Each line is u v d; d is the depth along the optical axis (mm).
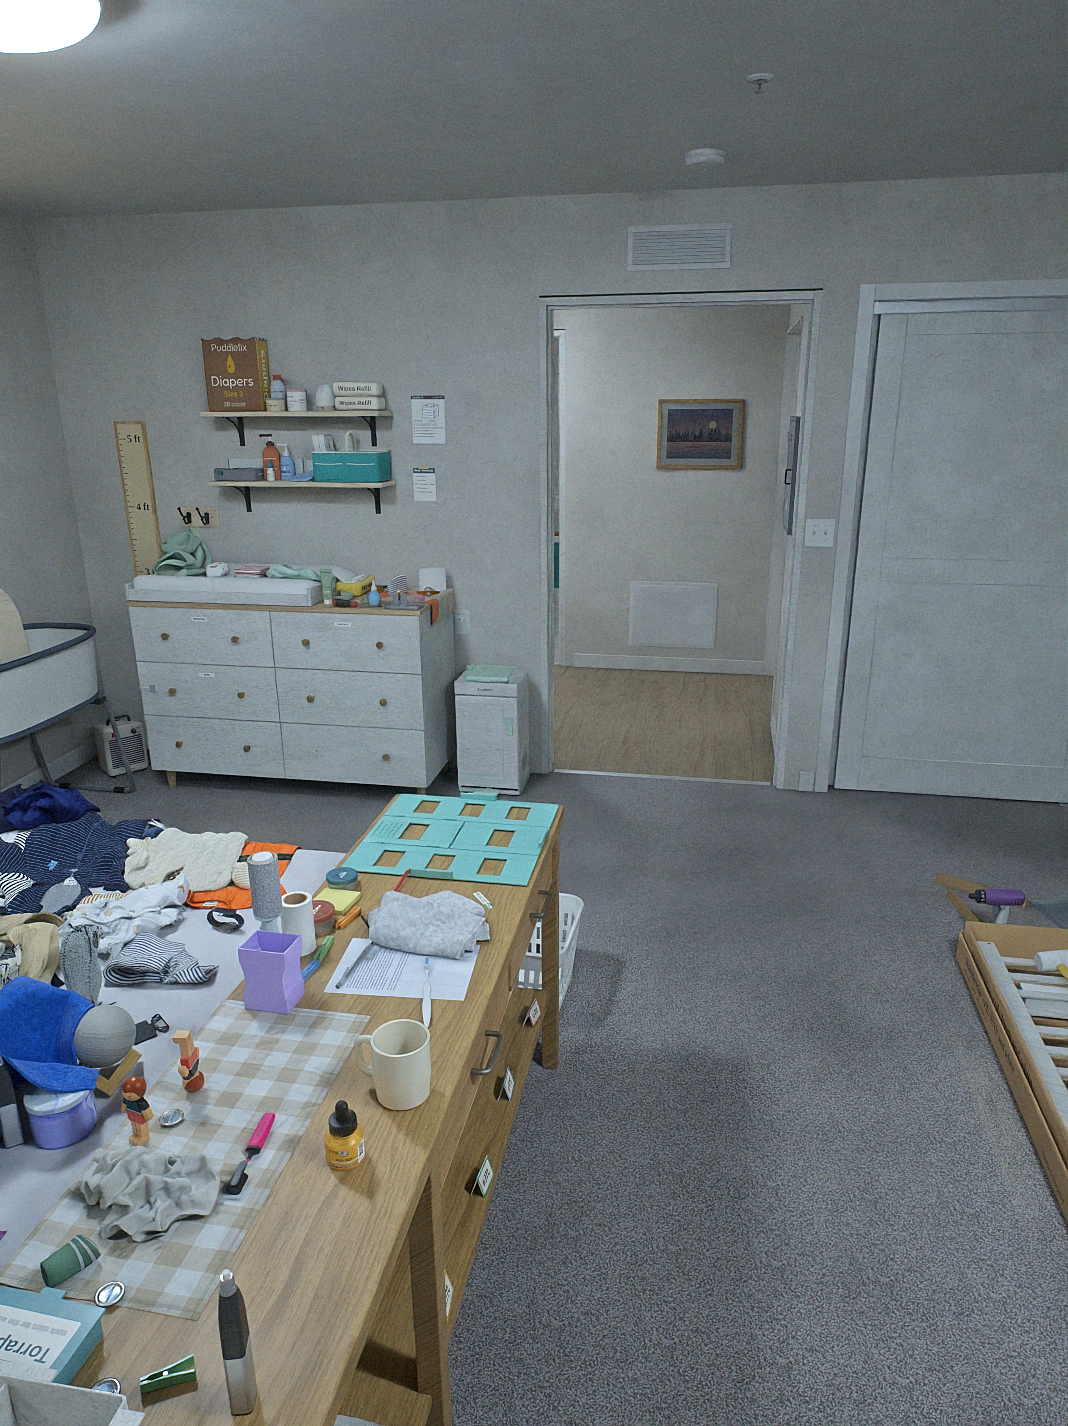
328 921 1769
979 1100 2378
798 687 4131
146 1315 1024
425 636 3899
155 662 4088
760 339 5465
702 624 6027
